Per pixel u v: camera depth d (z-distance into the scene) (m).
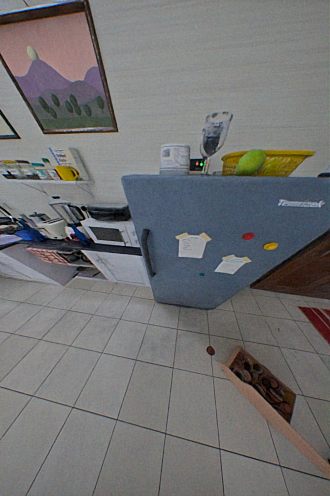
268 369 0.778
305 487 0.520
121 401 0.712
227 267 0.505
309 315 1.182
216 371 0.830
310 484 0.525
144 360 0.873
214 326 1.084
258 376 0.770
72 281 1.521
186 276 0.629
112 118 0.590
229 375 0.738
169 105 0.539
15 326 1.056
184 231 0.383
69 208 0.789
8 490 0.506
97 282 1.514
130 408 0.690
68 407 0.690
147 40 0.429
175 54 0.442
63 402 0.705
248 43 0.407
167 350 0.926
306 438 0.619
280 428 0.563
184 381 0.786
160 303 1.274
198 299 0.897
